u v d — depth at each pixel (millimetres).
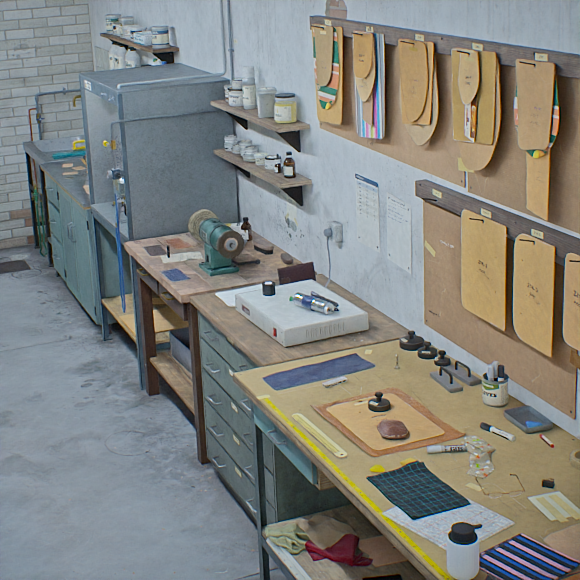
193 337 5210
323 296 4581
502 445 3507
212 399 5018
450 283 4174
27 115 8985
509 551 2928
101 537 4787
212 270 5366
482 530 3034
